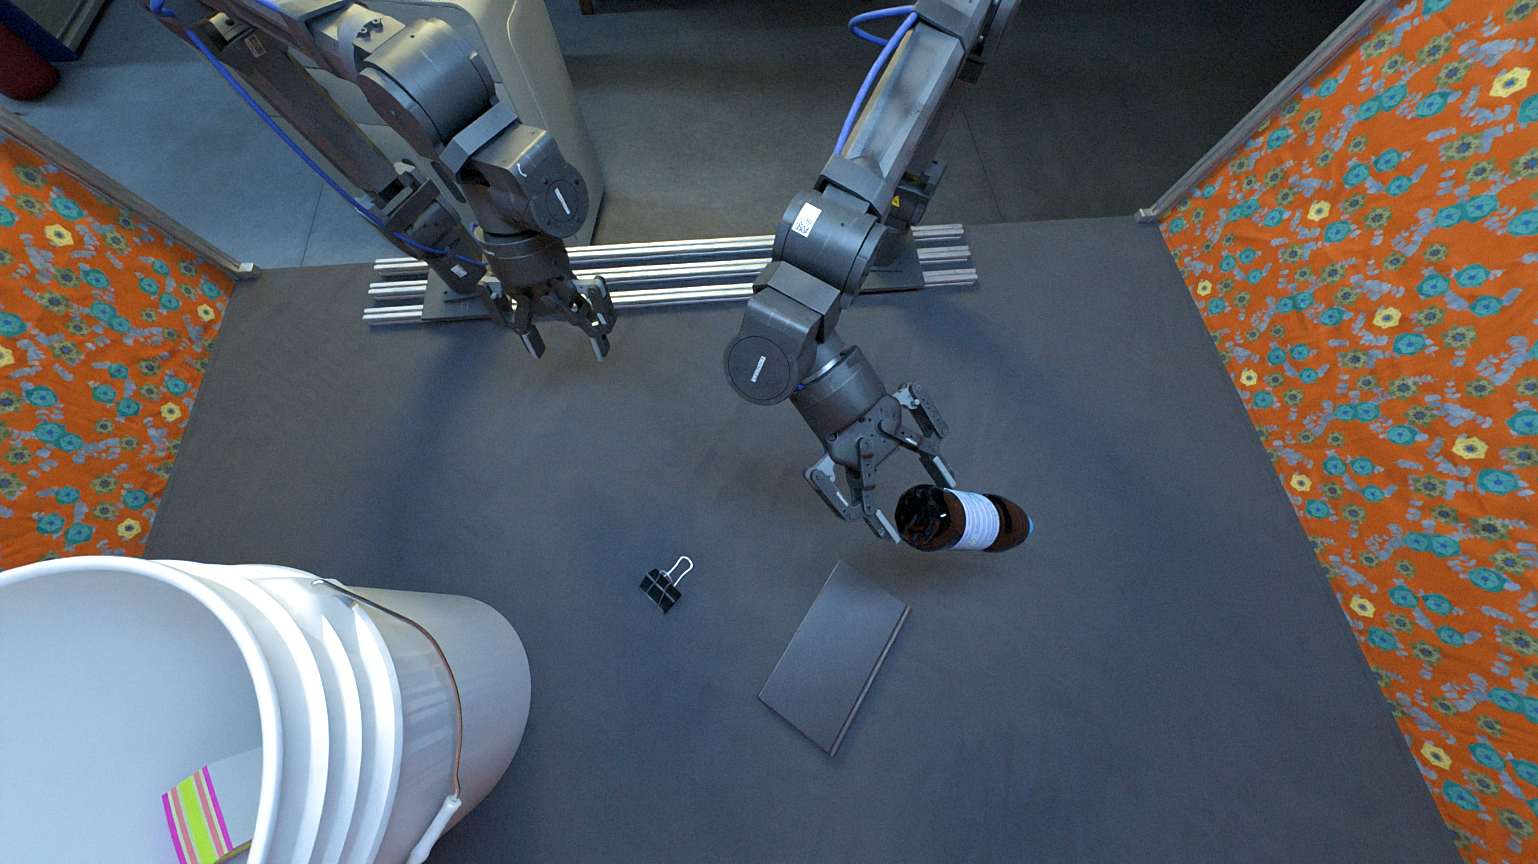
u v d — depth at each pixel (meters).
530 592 0.624
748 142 2.120
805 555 0.647
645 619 0.616
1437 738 0.558
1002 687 0.597
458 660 0.452
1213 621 0.628
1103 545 0.660
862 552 0.650
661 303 0.773
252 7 0.340
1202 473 0.699
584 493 0.671
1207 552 0.659
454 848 0.530
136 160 2.015
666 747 0.567
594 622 0.613
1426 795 0.566
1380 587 0.597
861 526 0.662
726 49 2.332
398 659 0.377
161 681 0.413
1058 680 0.601
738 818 0.545
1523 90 0.464
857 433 0.409
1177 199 0.812
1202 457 0.708
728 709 0.582
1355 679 0.608
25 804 0.344
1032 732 0.580
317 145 0.524
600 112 2.166
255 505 0.656
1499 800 0.514
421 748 0.371
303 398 0.712
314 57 0.350
